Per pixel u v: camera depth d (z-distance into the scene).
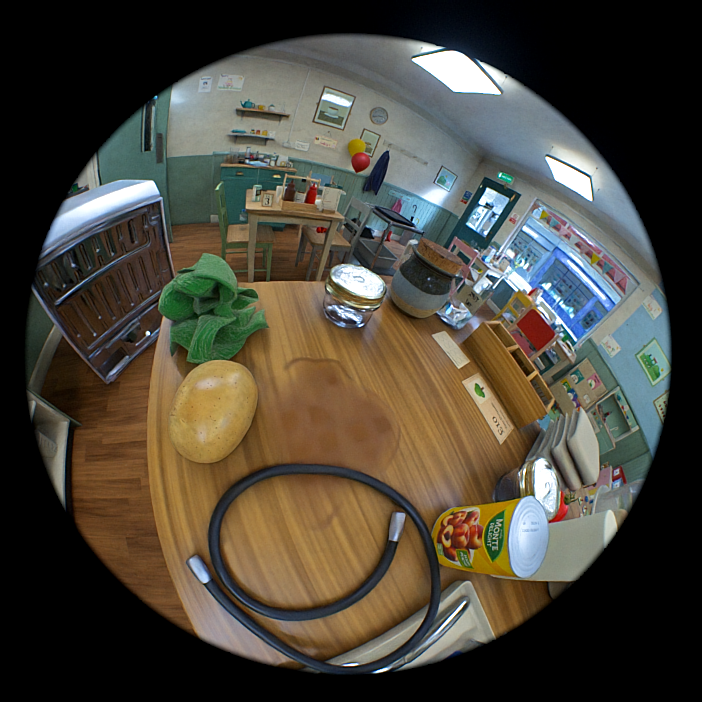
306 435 0.204
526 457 0.270
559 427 0.252
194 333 0.189
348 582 0.120
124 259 0.608
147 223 0.629
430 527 0.172
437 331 0.404
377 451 0.216
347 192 2.706
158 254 0.812
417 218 3.424
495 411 0.314
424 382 0.304
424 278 0.327
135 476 0.598
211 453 0.127
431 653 0.062
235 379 0.157
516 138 1.256
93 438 0.566
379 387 0.272
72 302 0.411
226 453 0.140
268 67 0.831
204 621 0.056
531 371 0.339
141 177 0.998
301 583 0.111
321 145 1.949
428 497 0.195
